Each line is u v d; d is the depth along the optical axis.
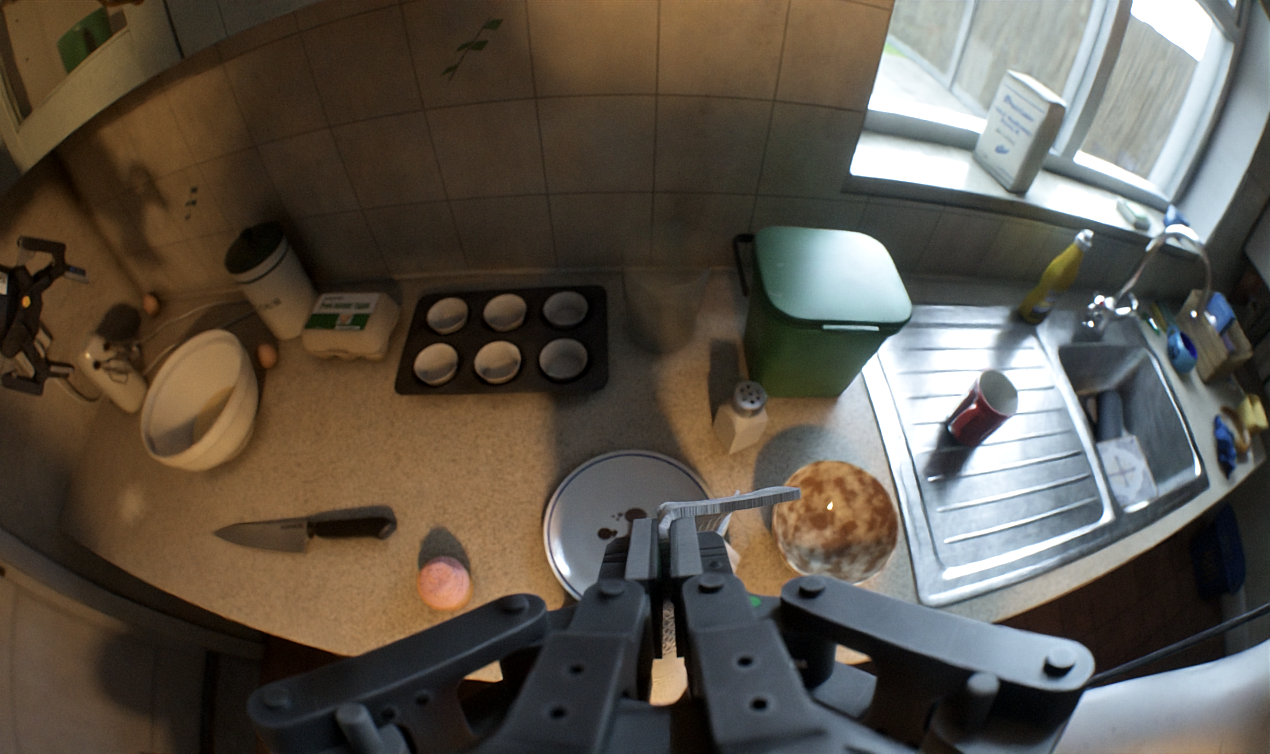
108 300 0.668
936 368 0.675
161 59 0.189
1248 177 0.395
